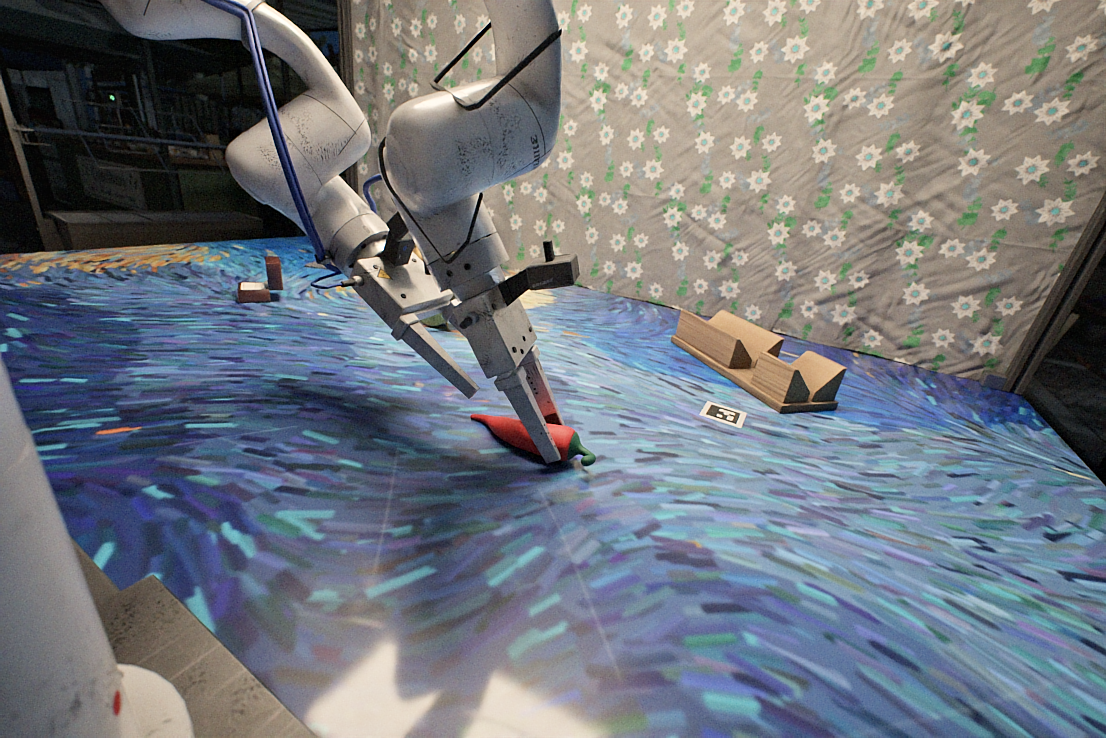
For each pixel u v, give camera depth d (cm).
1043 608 39.4
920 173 89.3
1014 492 55.9
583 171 123.2
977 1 79.2
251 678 23.2
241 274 106.4
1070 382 335.7
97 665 15.9
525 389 46.2
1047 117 78.3
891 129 88.9
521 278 43.9
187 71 790.7
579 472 50.2
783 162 99.9
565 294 121.8
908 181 90.3
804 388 69.1
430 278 56.0
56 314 74.1
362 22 145.8
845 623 35.8
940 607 38.3
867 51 87.9
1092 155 77.2
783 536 44.2
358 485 44.4
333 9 472.1
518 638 31.8
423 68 138.8
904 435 66.9
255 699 22.3
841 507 49.5
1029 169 81.0
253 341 72.7
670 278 119.7
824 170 96.4
